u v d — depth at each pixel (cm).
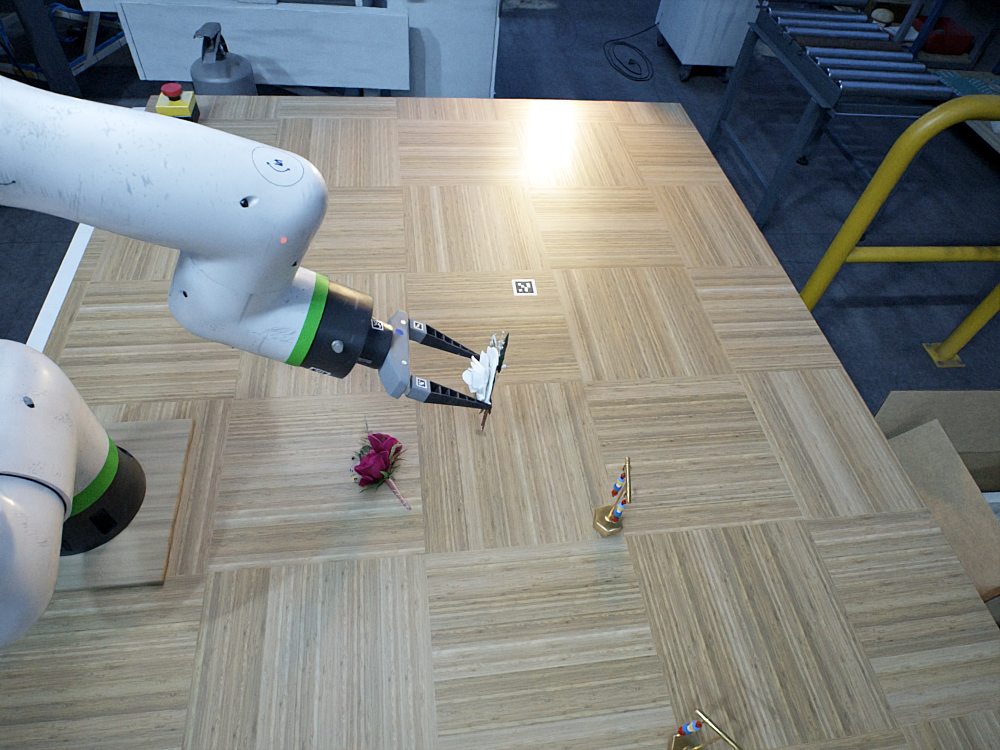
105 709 65.3
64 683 66.4
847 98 365.6
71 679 66.7
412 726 67.0
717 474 90.6
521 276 113.7
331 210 121.0
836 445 95.8
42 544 54.5
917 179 314.3
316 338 63.6
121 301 101.7
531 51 366.4
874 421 99.4
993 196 311.2
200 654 69.6
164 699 66.4
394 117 144.6
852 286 255.2
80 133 43.4
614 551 81.7
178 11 206.6
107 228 47.8
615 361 102.7
